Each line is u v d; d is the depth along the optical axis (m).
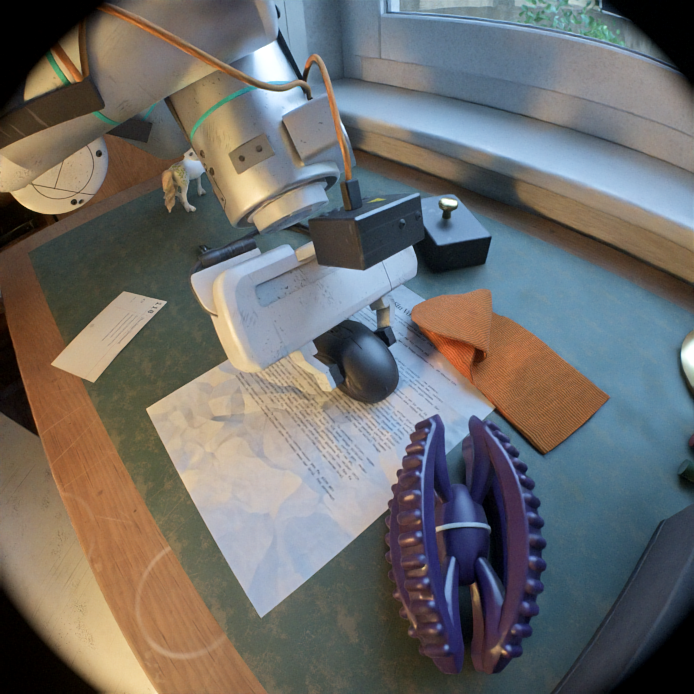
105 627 0.338
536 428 0.298
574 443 0.291
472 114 0.620
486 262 0.451
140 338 0.395
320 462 0.293
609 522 0.248
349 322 0.355
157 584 0.238
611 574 0.225
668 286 0.411
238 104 0.236
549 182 0.469
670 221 0.385
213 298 0.254
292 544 0.253
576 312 0.388
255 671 0.203
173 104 0.260
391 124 0.603
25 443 0.488
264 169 0.247
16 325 0.425
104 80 0.169
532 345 0.356
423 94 0.718
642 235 0.442
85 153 0.309
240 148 0.245
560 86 0.524
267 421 0.320
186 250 0.503
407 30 0.645
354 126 0.663
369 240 0.222
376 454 0.295
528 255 0.457
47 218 1.153
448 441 0.299
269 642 0.214
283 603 0.229
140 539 0.258
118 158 0.678
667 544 0.204
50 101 0.157
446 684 0.195
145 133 0.343
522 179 0.495
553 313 0.388
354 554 0.248
